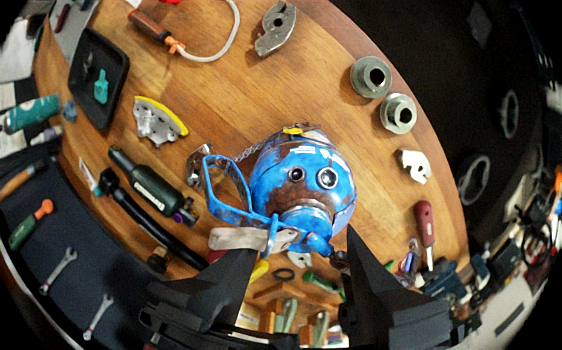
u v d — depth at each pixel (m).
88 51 0.186
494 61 0.579
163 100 0.225
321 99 0.210
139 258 0.405
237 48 0.194
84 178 0.313
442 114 0.904
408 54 0.801
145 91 0.221
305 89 0.207
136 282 0.273
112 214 0.343
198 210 0.294
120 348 0.124
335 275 0.335
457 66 0.739
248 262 0.109
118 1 0.152
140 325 0.202
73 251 0.191
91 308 0.144
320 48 0.186
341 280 0.343
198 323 0.060
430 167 0.226
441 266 0.281
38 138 0.177
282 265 0.330
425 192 0.244
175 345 0.216
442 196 0.243
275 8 0.158
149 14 0.171
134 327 0.188
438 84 0.832
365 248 0.090
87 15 0.142
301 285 0.357
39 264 0.090
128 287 0.249
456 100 0.841
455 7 0.521
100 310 0.147
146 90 0.220
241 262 0.101
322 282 0.328
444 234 0.278
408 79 0.864
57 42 0.161
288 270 0.328
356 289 0.085
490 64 0.613
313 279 0.321
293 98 0.213
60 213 0.205
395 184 0.243
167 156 0.259
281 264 0.329
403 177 0.238
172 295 0.058
